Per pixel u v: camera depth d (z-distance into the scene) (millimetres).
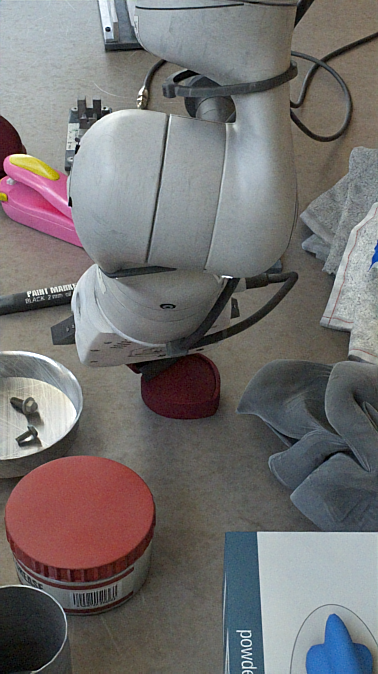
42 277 1012
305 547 708
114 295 656
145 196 514
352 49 1338
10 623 683
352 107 1239
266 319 974
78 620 747
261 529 806
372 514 813
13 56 1313
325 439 816
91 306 719
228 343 951
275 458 835
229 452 860
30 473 768
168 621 747
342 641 632
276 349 946
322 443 818
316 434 818
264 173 512
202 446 864
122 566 722
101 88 1261
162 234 522
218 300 657
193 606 756
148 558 759
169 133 521
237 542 710
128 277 590
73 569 711
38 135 1186
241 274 543
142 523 738
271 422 851
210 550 791
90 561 714
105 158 514
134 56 1317
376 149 1075
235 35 490
